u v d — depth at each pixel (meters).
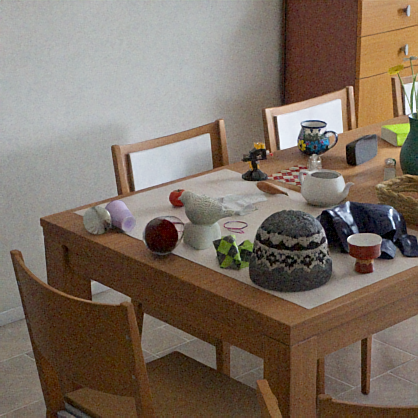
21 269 2.742
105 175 4.624
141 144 3.641
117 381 2.638
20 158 4.330
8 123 4.248
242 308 2.804
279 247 2.836
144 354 4.279
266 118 3.923
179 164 3.747
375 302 2.898
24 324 4.506
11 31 4.140
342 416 2.158
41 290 2.674
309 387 2.824
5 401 3.964
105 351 2.609
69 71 4.358
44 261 4.551
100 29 4.394
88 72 4.417
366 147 3.783
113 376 2.637
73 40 4.328
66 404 3.025
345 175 3.675
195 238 3.103
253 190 3.541
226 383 3.086
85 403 2.989
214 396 3.022
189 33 4.691
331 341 2.851
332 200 3.386
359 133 4.089
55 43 4.279
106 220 3.217
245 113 5.037
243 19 4.863
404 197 3.268
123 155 3.578
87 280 3.403
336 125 4.187
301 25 4.926
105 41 4.426
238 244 3.145
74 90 4.399
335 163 3.784
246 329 2.847
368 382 3.987
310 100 4.113
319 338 2.816
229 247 2.997
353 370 4.168
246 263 3.005
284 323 2.711
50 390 2.956
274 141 3.962
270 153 3.610
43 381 2.943
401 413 2.157
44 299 2.681
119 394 2.657
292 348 2.734
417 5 4.891
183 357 3.220
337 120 4.184
